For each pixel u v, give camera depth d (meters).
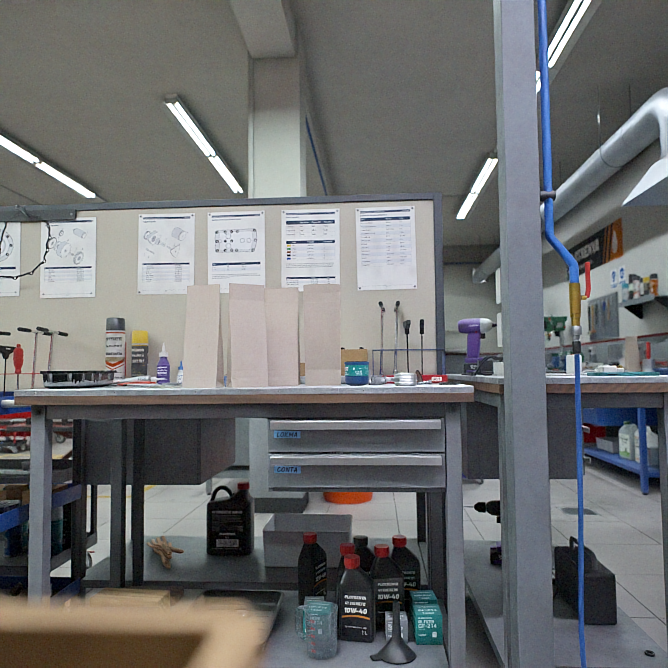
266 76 3.872
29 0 3.102
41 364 2.090
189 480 2.093
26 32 3.969
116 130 5.588
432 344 1.996
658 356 5.114
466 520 3.477
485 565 2.183
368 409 1.472
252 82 3.856
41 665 0.165
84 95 4.878
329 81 4.688
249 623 0.160
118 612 0.171
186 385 1.523
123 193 7.550
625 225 5.740
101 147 6.004
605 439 5.347
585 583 1.669
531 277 1.338
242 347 1.513
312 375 1.582
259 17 3.428
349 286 2.027
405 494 4.222
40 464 1.519
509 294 1.340
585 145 6.098
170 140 5.844
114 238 2.097
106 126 5.495
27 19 3.824
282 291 1.621
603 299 6.267
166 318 2.067
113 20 3.845
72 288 2.095
